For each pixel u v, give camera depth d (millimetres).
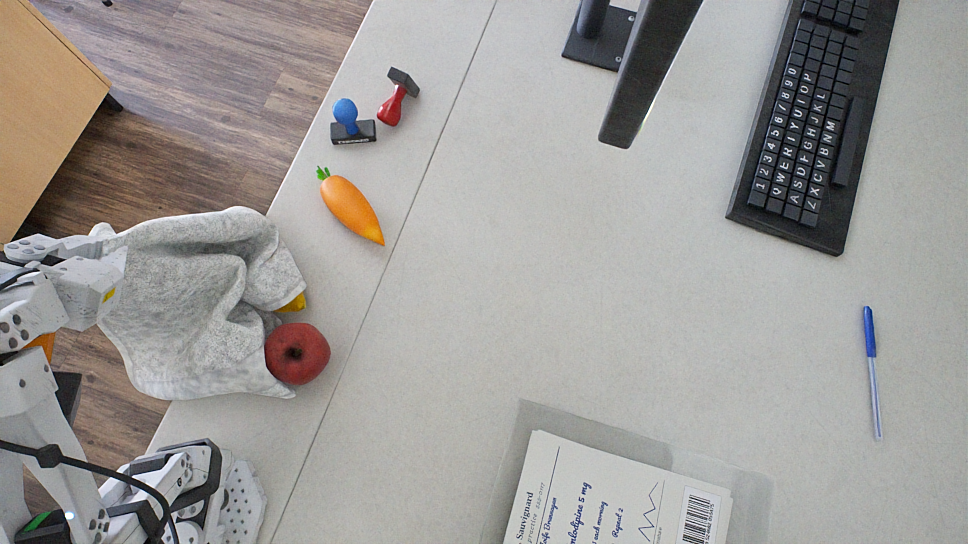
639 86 435
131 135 1751
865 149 698
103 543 365
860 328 639
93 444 1468
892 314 645
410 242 670
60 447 337
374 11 775
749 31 767
